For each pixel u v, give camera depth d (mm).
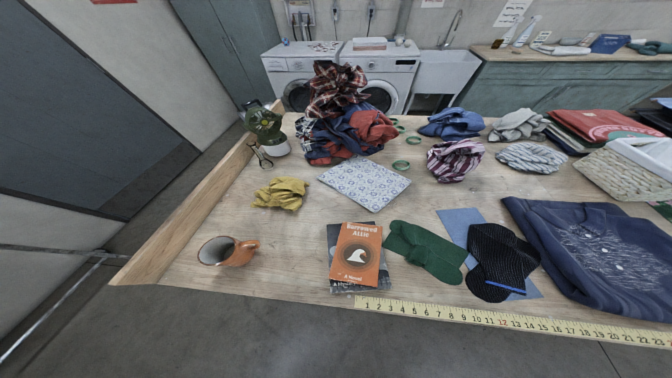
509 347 917
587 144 644
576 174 621
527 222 475
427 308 375
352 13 1737
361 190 590
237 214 550
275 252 466
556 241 422
